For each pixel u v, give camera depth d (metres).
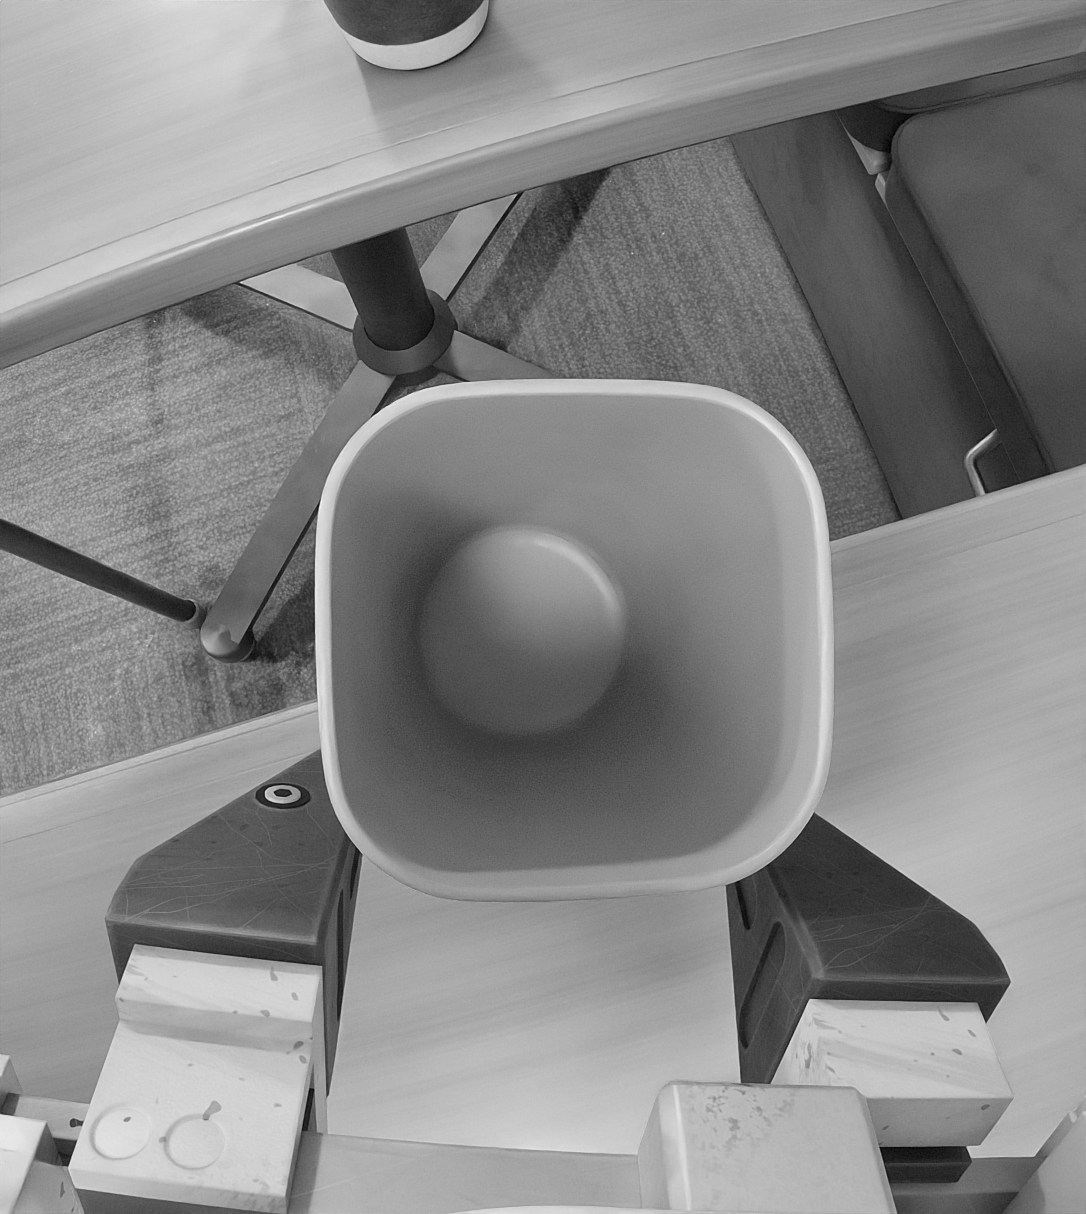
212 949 0.115
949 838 0.289
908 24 0.366
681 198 1.216
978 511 0.314
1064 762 0.291
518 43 0.376
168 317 1.238
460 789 0.169
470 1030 0.287
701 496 0.157
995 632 0.303
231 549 1.148
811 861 0.144
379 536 0.155
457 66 0.376
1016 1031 0.273
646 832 0.147
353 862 0.152
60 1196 0.113
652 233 1.207
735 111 0.377
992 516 0.313
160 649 1.125
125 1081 0.103
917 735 0.297
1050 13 0.364
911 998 0.120
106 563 1.158
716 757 0.158
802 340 1.153
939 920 0.131
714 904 0.290
